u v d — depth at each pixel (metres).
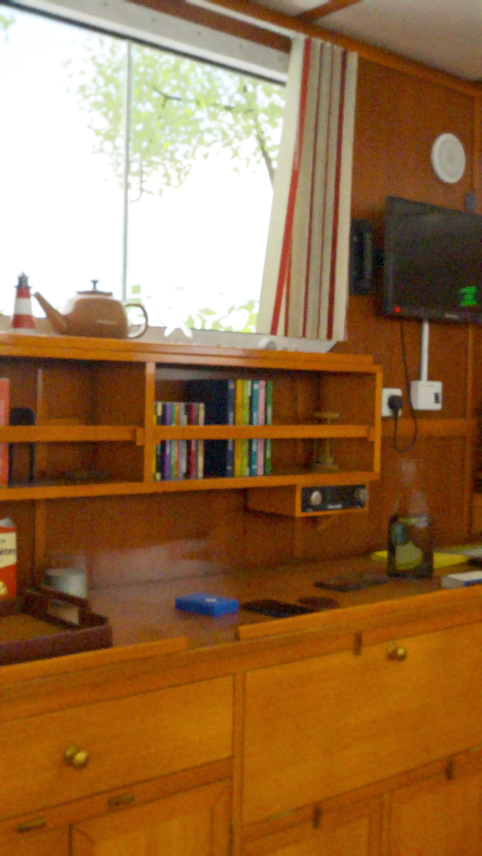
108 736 1.362
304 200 2.106
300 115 2.080
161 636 1.515
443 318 2.371
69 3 1.788
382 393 2.322
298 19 2.140
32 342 1.578
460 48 2.310
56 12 1.809
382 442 2.379
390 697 1.738
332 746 1.648
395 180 2.375
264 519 2.145
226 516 2.076
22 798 1.280
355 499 2.082
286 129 2.095
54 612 1.664
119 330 1.713
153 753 1.412
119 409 1.790
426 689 1.801
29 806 1.287
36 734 1.290
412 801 1.794
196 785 1.466
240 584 1.949
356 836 1.701
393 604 1.716
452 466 2.555
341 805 1.669
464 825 1.898
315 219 2.117
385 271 2.253
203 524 2.037
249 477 1.890
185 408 1.835
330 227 2.148
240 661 1.511
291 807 1.593
